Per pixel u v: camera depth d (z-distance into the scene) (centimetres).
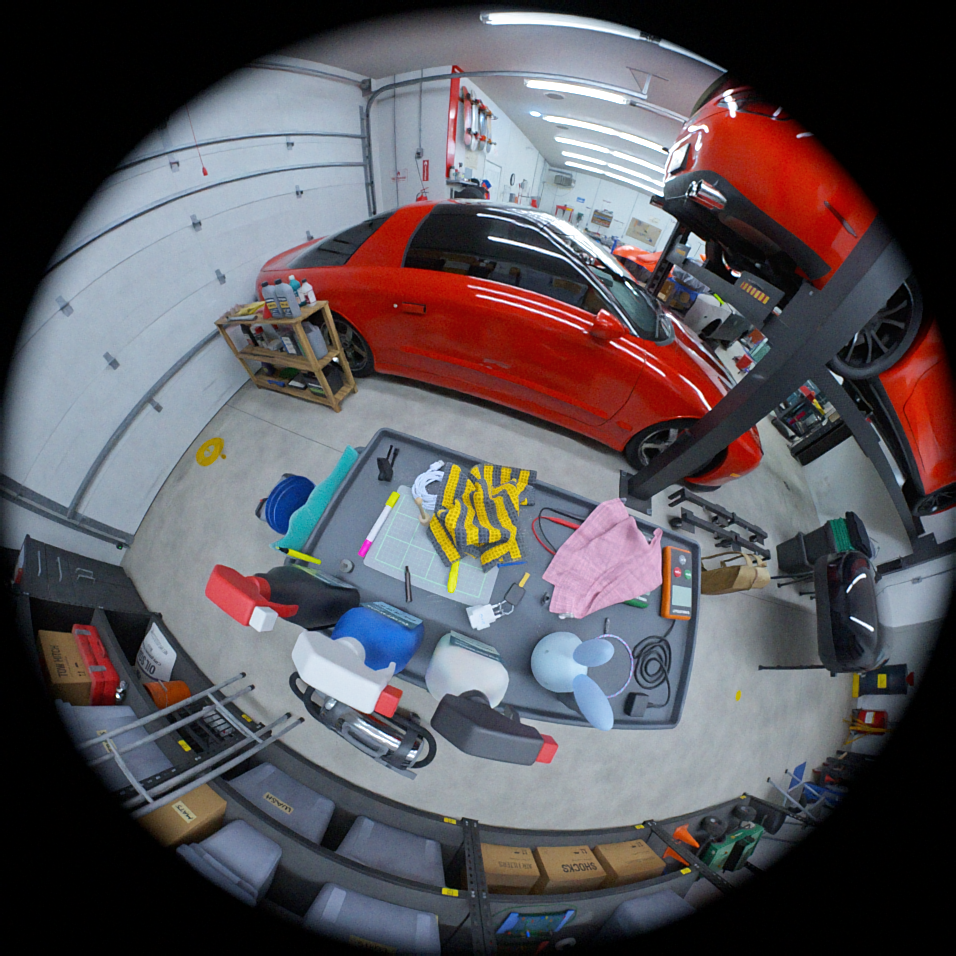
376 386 180.5
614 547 42.5
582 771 71.6
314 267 105.6
